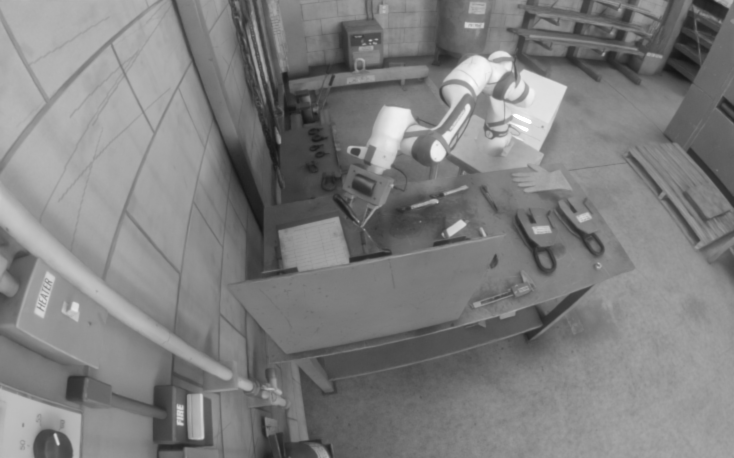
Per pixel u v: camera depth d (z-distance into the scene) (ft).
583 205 3.564
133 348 1.242
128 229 1.403
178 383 1.553
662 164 7.977
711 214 6.418
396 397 4.956
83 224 1.058
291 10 9.438
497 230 3.550
